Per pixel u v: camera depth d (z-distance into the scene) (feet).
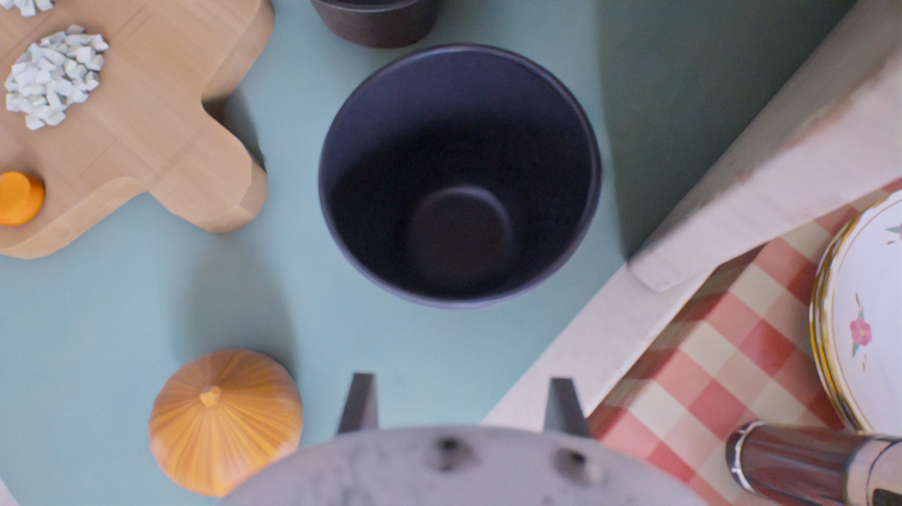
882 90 0.265
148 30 0.801
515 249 0.707
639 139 0.771
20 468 0.698
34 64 0.744
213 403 0.546
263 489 0.178
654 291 0.719
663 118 0.777
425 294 0.452
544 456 0.176
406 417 0.688
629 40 0.815
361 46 0.839
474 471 0.165
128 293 0.754
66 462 0.697
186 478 0.566
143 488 0.683
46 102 0.756
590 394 0.689
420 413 0.688
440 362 0.704
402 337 0.716
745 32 0.807
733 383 0.948
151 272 0.760
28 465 0.699
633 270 0.704
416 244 0.723
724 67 0.794
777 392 0.940
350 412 0.260
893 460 0.606
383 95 0.536
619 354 0.700
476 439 0.182
